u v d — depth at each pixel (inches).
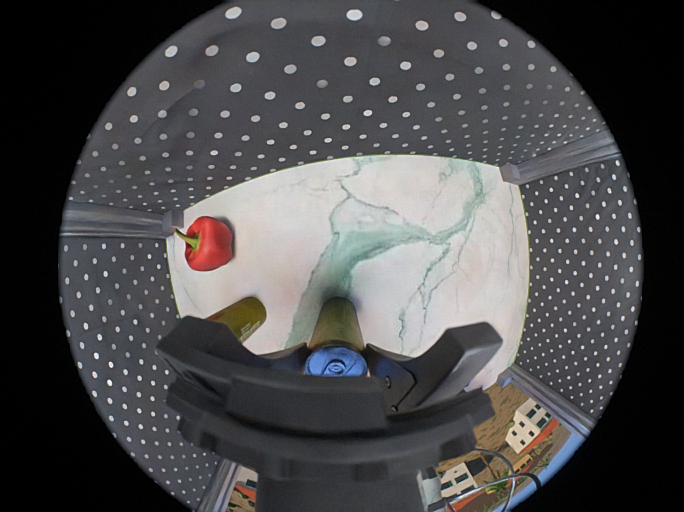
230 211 8.78
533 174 6.77
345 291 9.61
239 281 9.19
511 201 9.84
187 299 9.00
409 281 9.78
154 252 7.02
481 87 2.43
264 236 9.08
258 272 9.23
